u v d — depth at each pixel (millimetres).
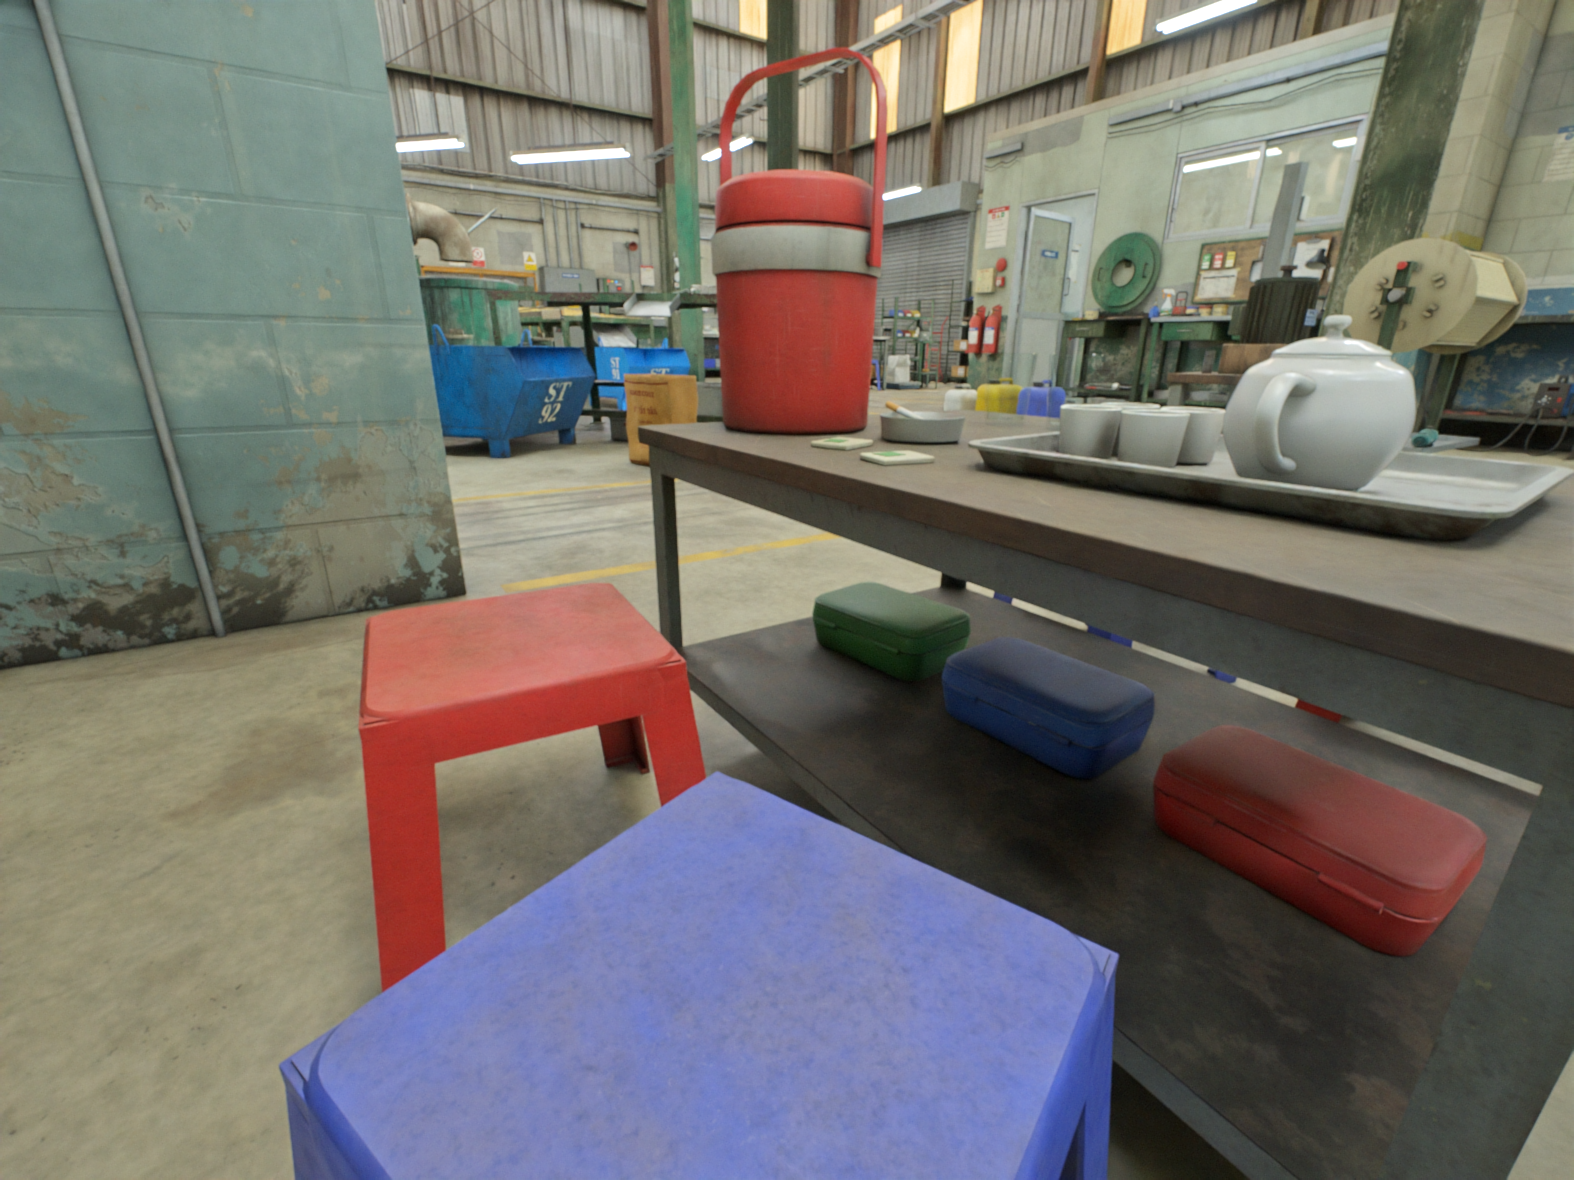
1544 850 271
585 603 805
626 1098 275
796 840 420
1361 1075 432
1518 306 2947
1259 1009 475
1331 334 488
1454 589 311
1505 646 262
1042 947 347
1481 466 548
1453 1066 308
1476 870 537
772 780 963
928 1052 294
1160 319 5903
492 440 3674
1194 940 530
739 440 789
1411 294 2666
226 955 677
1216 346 6098
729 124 864
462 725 586
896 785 715
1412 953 514
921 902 374
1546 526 430
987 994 321
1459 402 4876
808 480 620
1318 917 547
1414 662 286
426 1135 261
